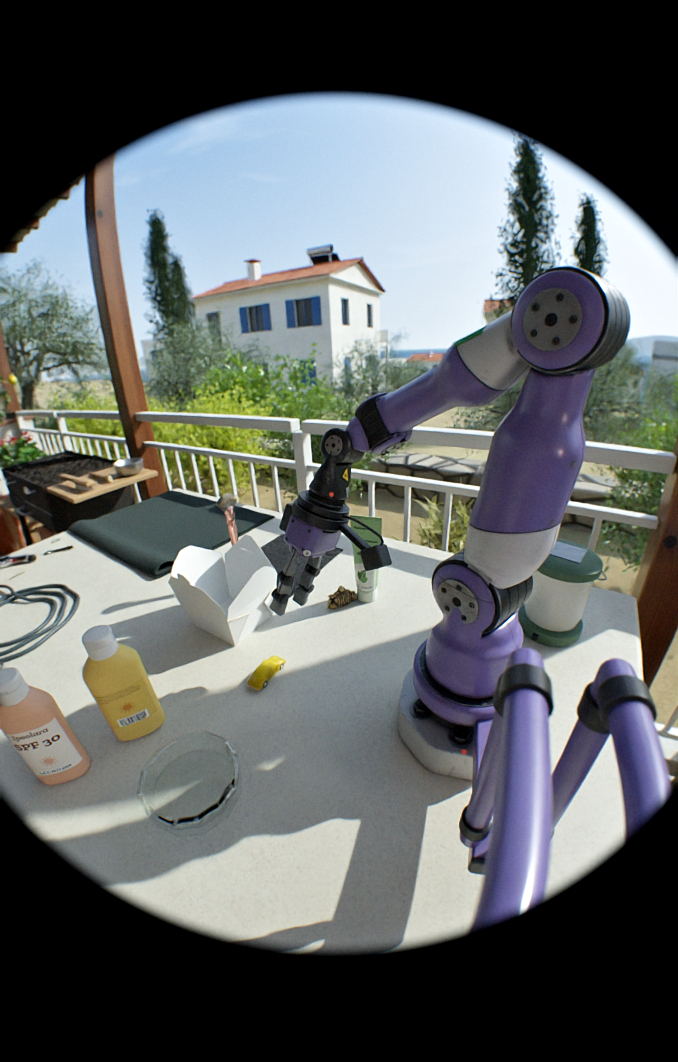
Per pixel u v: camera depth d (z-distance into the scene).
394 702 0.481
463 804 0.355
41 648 0.592
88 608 0.697
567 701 0.457
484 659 0.335
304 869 0.308
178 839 0.332
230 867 0.310
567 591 0.506
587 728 0.175
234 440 3.202
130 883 0.285
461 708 0.354
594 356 0.208
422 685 0.383
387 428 0.366
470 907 0.265
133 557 0.845
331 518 0.421
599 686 0.164
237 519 1.037
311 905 0.279
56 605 0.697
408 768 0.397
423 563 0.791
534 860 0.083
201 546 0.896
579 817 0.324
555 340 0.212
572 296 0.197
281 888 0.293
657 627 0.727
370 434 0.381
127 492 1.476
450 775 0.381
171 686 0.520
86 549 0.931
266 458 1.268
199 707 0.486
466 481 2.770
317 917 0.269
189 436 3.011
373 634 0.602
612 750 0.385
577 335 0.203
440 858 0.310
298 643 0.592
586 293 0.192
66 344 5.501
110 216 1.301
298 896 0.286
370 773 0.395
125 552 0.868
